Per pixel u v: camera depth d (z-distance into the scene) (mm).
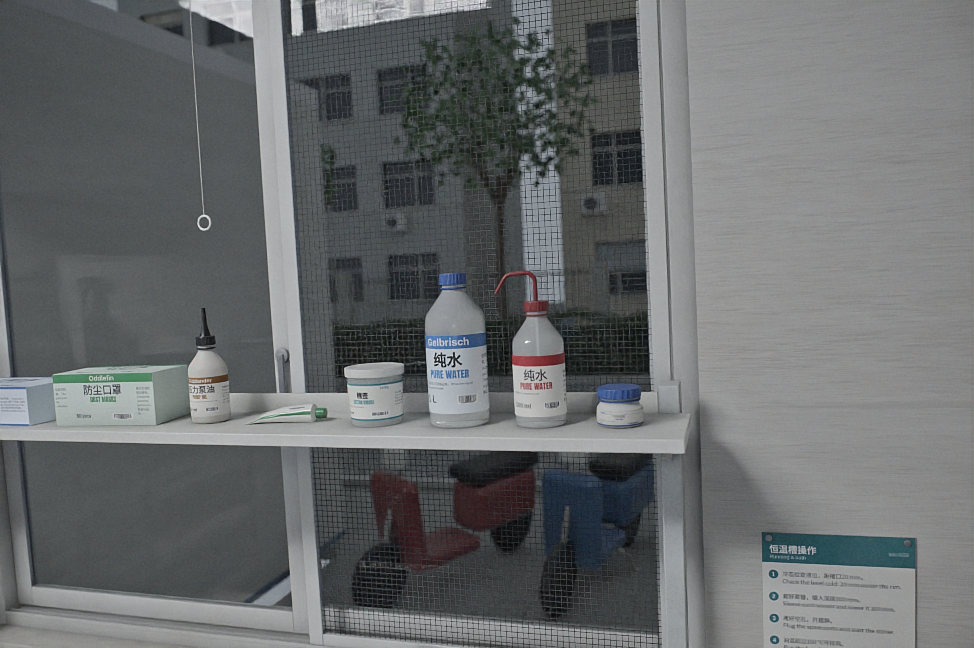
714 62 1166
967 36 1070
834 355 1152
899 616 1151
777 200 1157
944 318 1107
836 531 1171
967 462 1113
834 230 1138
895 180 1110
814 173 1140
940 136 1090
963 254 1093
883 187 1116
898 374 1130
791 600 1193
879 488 1149
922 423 1126
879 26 1100
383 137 1379
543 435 1052
